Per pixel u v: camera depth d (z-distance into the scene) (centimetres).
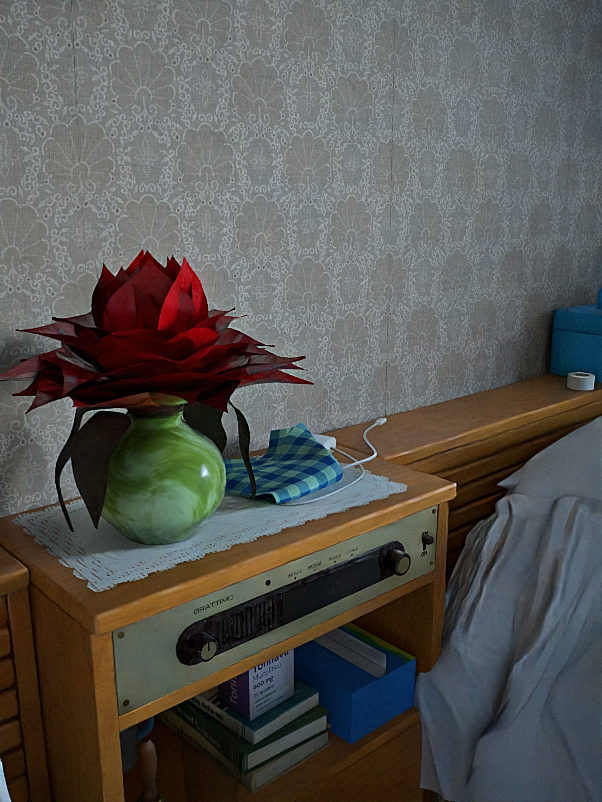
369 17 116.2
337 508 93.1
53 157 88.6
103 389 72.4
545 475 110.0
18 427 91.6
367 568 94.5
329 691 103.1
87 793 77.7
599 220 170.9
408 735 107.6
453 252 139.2
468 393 149.7
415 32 123.2
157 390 72.5
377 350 130.5
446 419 131.1
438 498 99.8
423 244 133.4
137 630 73.9
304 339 119.2
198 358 75.5
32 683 81.6
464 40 131.2
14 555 81.7
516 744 100.4
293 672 98.6
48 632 78.0
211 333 77.7
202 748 98.9
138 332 73.6
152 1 93.0
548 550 102.4
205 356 75.9
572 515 103.3
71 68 88.0
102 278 80.7
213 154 102.6
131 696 74.8
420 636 108.5
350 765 100.5
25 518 89.9
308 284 117.7
